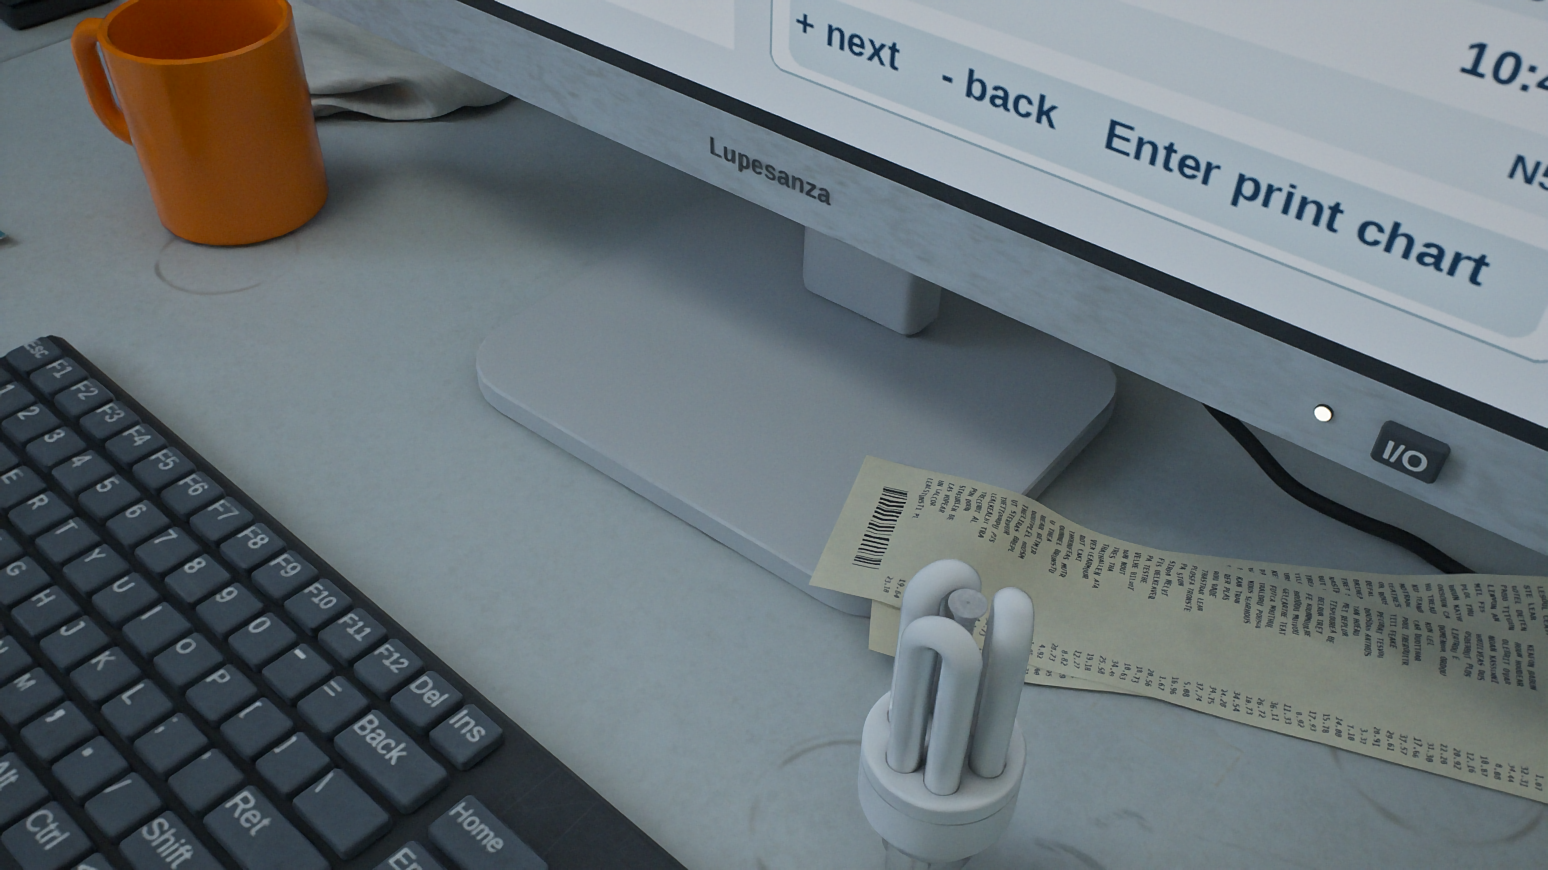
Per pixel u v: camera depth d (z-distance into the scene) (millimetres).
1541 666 474
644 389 557
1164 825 428
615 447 531
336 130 724
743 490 515
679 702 458
